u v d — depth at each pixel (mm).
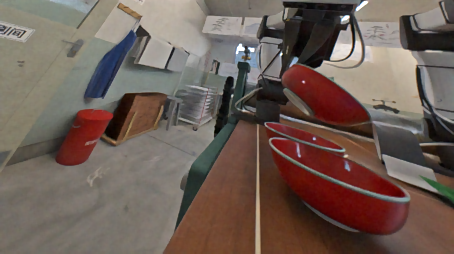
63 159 1090
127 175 1111
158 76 2340
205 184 138
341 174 168
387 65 3080
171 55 2339
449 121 291
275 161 156
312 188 124
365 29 2335
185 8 2884
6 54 816
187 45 3126
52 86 974
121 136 1515
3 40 807
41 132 1117
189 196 231
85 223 743
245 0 3269
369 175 154
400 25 435
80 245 655
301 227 114
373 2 2521
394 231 108
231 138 267
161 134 1916
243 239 96
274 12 3508
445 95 355
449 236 139
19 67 856
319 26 223
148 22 2014
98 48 1438
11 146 835
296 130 278
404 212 110
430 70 377
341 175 167
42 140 1127
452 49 366
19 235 645
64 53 1022
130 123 1586
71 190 900
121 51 1597
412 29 405
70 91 1261
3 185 844
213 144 347
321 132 487
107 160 1226
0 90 801
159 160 1372
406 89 2685
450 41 366
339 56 3078
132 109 1626
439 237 135
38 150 1108
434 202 194
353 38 313
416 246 120
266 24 582
